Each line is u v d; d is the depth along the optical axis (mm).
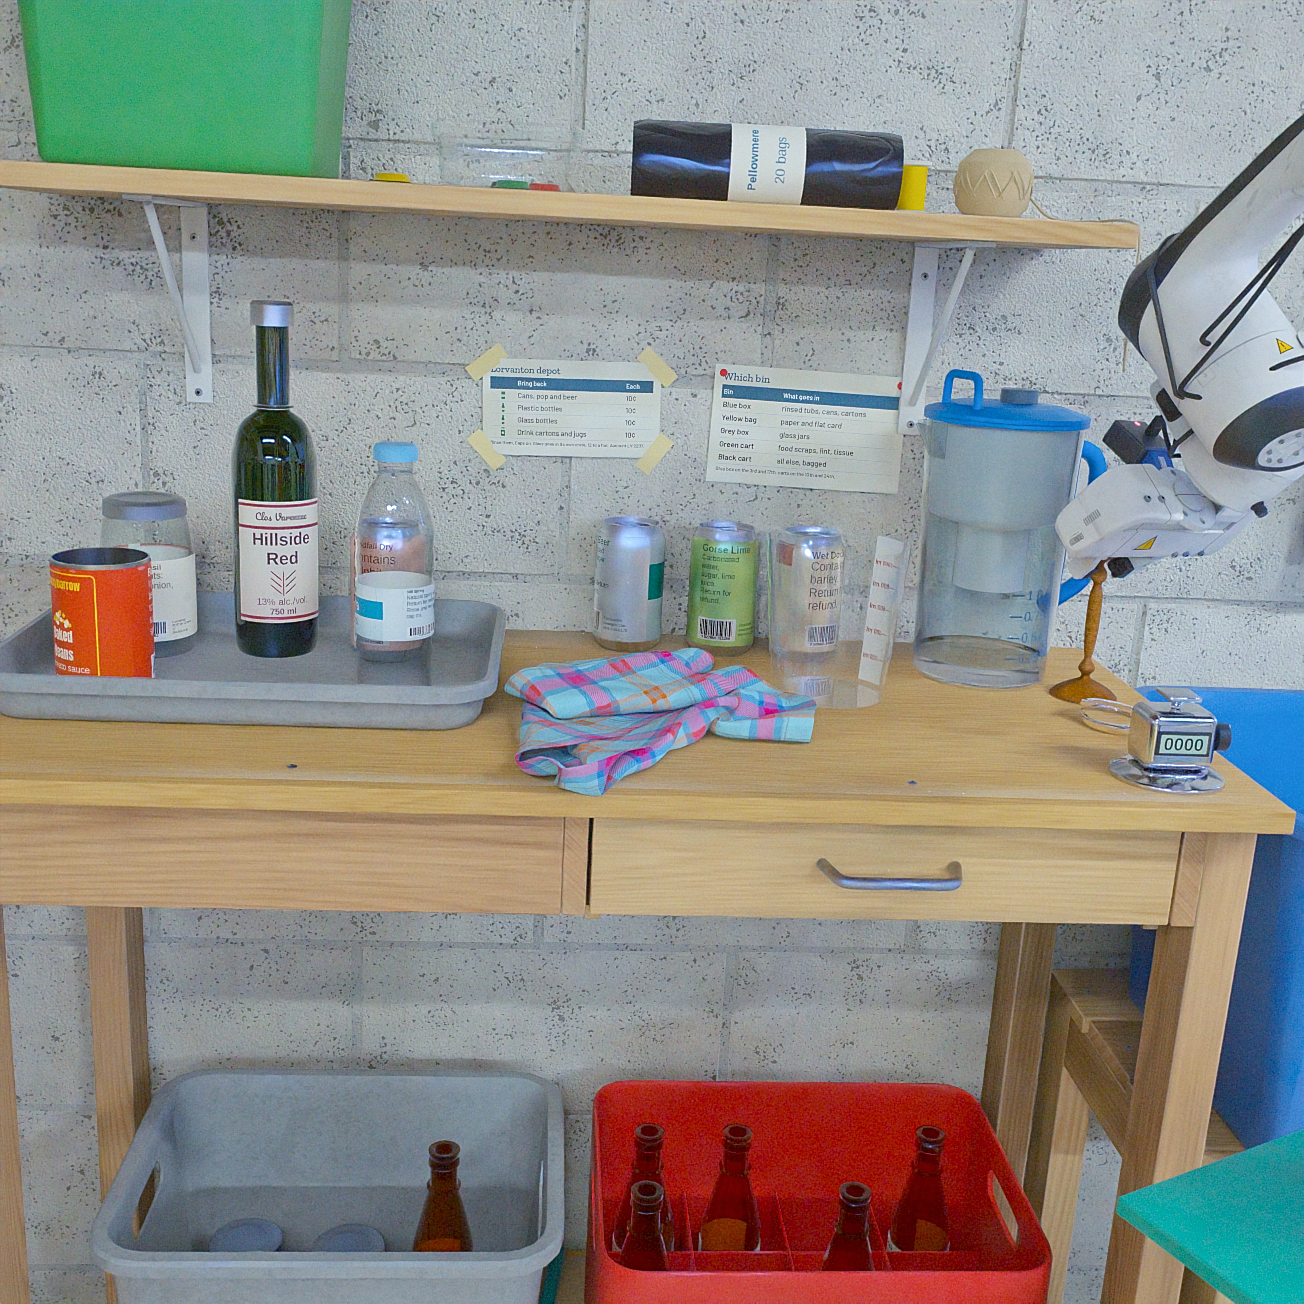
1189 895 1105
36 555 1413
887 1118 1541
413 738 1116
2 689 1086
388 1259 1211
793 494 1442
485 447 1406
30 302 1347
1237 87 1368
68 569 1119
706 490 1435
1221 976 1125
